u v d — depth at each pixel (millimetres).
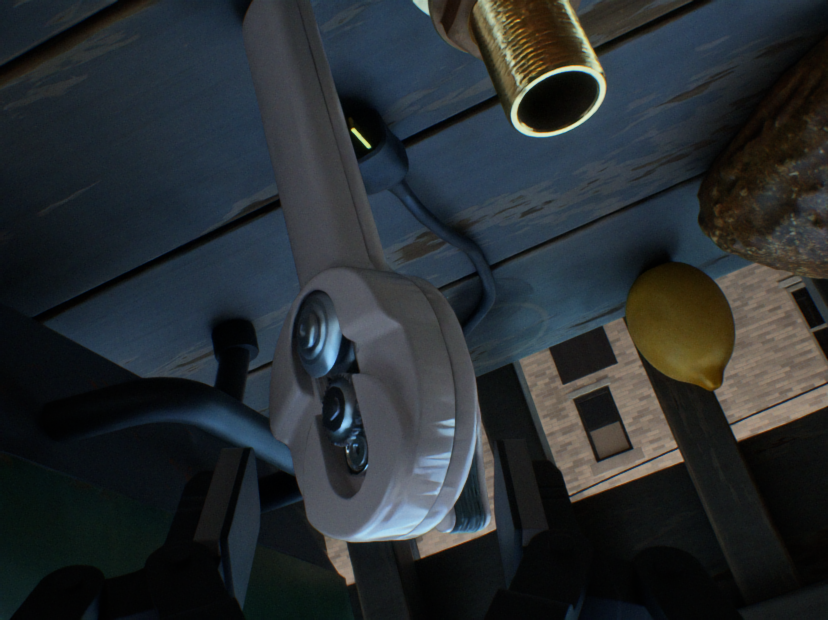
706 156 491
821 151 423
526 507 189
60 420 282
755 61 435
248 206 434
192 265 462
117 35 336
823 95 416
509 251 523
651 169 489
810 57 430
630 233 539
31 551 247
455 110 413
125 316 485
